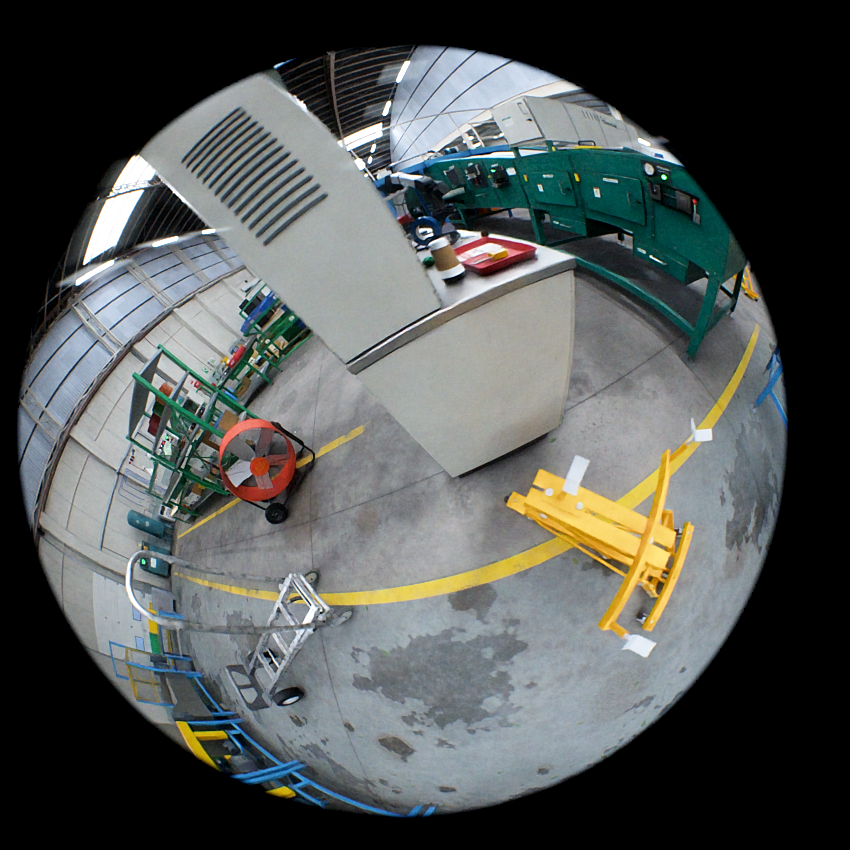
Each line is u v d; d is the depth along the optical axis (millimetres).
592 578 562
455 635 719
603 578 530
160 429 1331
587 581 569
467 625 726
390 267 316
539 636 542
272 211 185
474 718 370
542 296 386
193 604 1932
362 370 482
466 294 388
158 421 1420
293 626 678
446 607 820
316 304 341
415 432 704
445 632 747
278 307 14298
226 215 154
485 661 578
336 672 779
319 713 567
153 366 1109
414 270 327
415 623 832
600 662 288
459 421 704
